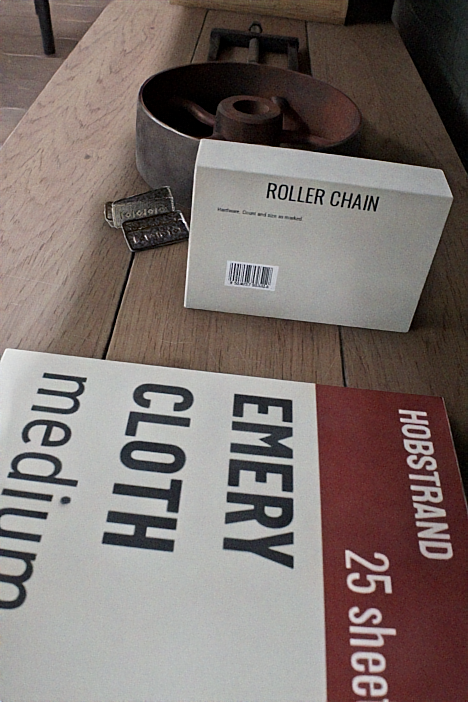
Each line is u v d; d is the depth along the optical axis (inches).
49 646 11.51
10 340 18.46
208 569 13.05
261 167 17.39
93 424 15.54
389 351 19.68
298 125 29.84
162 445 15.28
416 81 37.52
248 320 20.11
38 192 24.39
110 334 19.18
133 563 12.98
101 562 12.92
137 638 11.82
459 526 14.31
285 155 18.05
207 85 29.05
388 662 11.86
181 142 23.03
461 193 27.64
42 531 13.29
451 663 11.90
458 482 15.23
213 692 11.19
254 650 11.86
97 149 27.29
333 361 19.12
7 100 48.75
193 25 41.07
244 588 12.80
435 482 15.18
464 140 42.29
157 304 20.26
